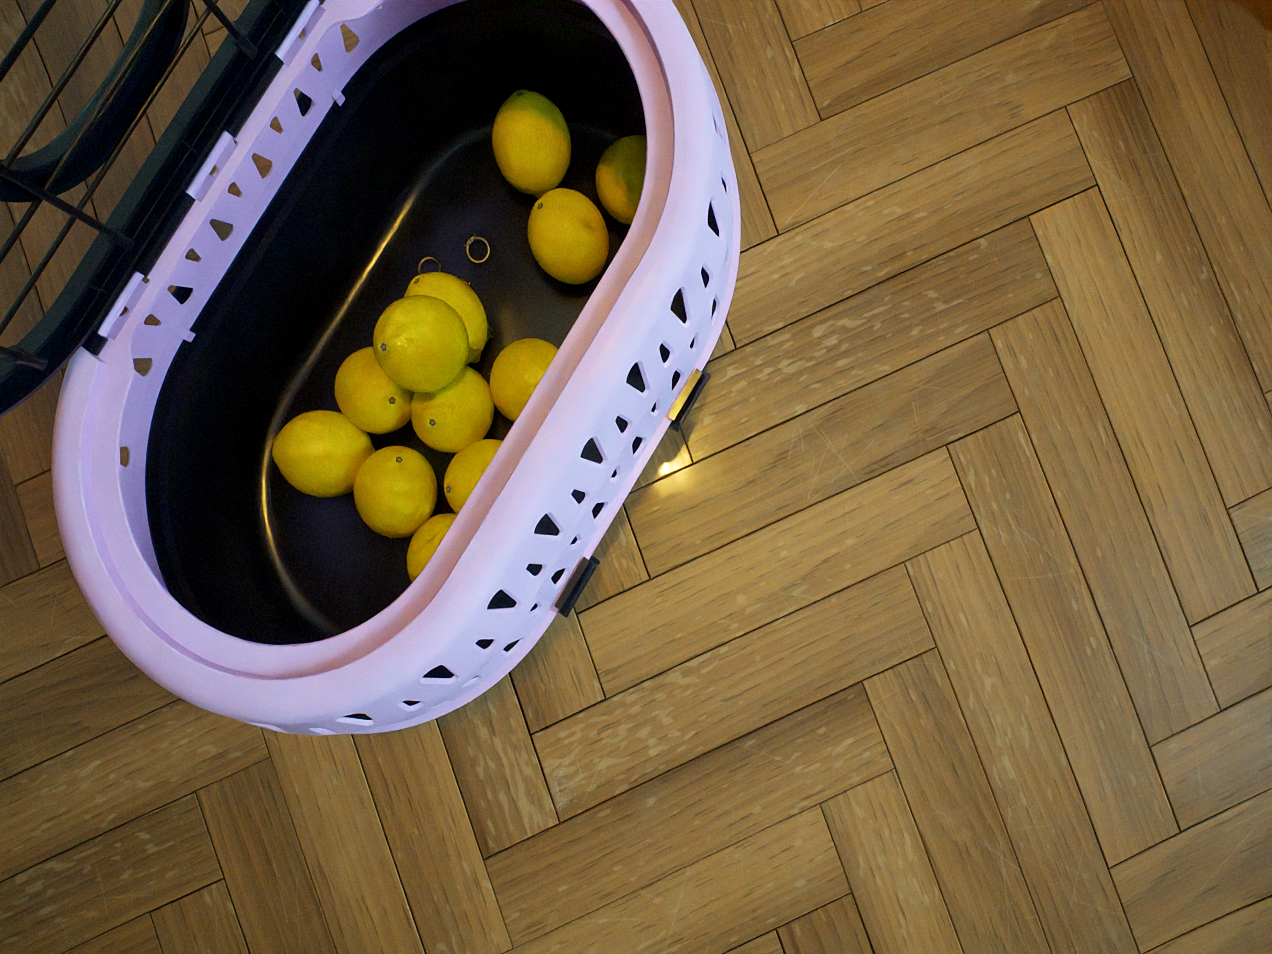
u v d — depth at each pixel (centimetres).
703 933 67.0
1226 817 67.6
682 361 51.5
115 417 44.3
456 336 58.3
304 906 67.1
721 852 67.4
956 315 70.0
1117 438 69.5
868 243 70.4
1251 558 68.9
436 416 61.1
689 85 44.5
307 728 45.4
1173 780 67.8
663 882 67.3
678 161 44.2
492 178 70.1
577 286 69.6
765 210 70.5
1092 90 71.2
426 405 61.4
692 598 68.6
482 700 68.1
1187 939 67.1
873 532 68.9
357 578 68.2
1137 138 70.9
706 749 67.9
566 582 55.4
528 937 67.0
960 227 70.4
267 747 69.0
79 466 43.3
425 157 69.5
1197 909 67.2
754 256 70.3
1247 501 69.1
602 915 67.1
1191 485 69.2
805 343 69.8
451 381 60.2
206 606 58.0
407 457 62.3
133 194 41.3
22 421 69.3
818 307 70.0
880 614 68.5
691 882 67.3
